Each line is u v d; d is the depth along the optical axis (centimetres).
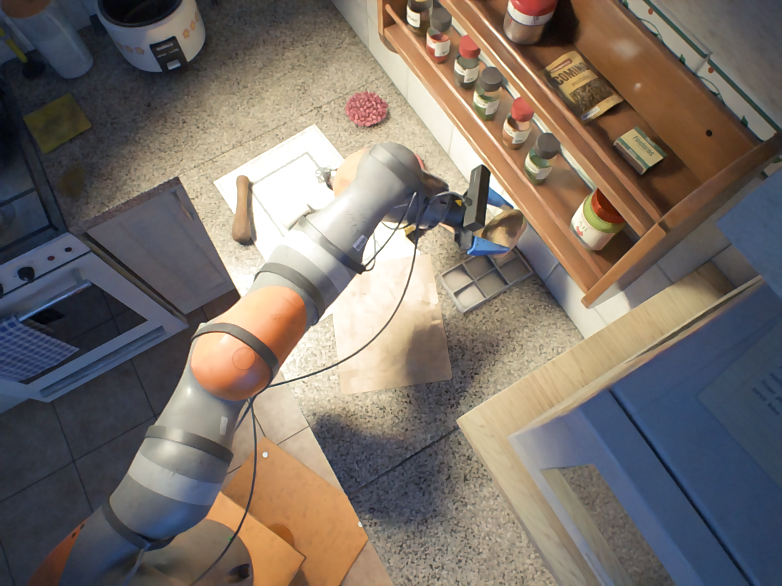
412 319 118.2
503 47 71.8
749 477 35.6
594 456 39.2
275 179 130.8
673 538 34.6
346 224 85.3
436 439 109.4
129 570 74.3
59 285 143.2
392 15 94.2
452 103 93.1
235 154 133.9
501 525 103.5
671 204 63.2
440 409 111.4
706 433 36.7
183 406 80.6
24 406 202.5
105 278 151.6
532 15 67.0
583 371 65.5
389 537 103.1
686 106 60.4
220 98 140.1
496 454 62.2
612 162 62.2
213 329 75.8
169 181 132.4
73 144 135.8
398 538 103.0
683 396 37.6
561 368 65.6
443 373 113.9
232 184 130.5
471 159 122.9
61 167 133.5
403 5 97.2
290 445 196.3
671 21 58.6
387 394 112.7
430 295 120.0
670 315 67.8
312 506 187.8
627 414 38.0
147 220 146.4
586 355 66.1
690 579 34.6
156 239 155.6
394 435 109.7
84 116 137.8
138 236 151.0
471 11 74.1
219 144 135.1
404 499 105.4
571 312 116.4
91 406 202.2
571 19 69.7
